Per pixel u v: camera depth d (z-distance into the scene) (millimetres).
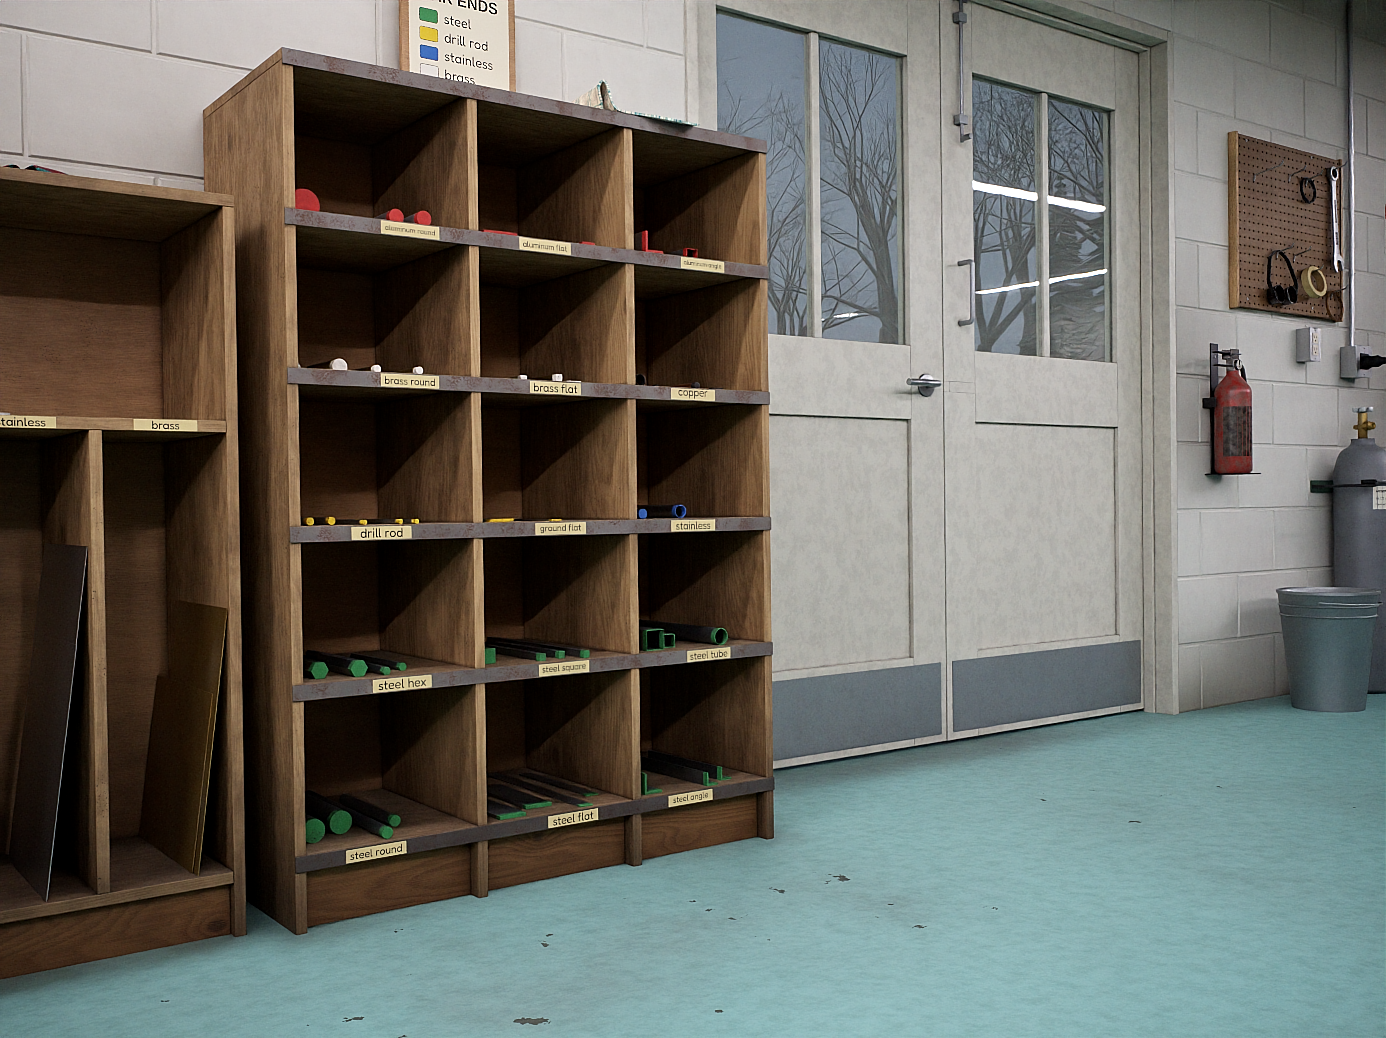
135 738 2275
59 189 1912
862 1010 1716
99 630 1925
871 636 3442
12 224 2139
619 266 2413
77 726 2007
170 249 2250
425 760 2382
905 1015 1697
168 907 2002
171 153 2316
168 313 2266
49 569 2116
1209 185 4139
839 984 1809
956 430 3606
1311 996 1744
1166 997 1747
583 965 1897
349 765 2499
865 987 1797
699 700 2760
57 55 2209
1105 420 3984
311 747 2456
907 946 1961
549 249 2300
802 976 1842
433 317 2325
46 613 2099
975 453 3651
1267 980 1804
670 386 2574
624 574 2418
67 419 1900
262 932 2064
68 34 2219
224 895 2051
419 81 2158
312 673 2105
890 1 3456
